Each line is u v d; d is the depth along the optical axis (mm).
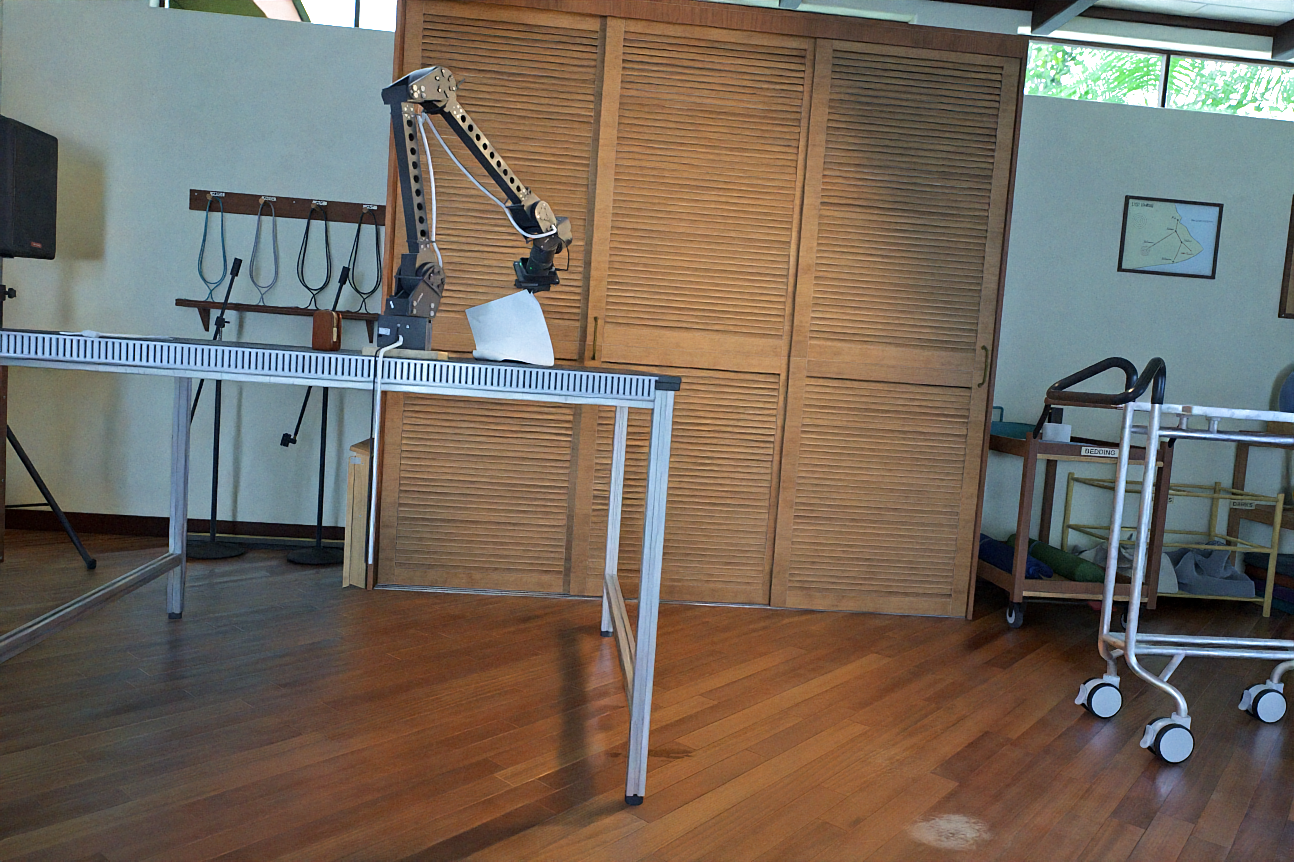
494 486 3531
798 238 3516
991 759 2288
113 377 4022
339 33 3983
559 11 3408
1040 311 4330
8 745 1988
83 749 1994
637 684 1898
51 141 3426
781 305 3535
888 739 2369
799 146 3488
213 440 4077
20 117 3908
